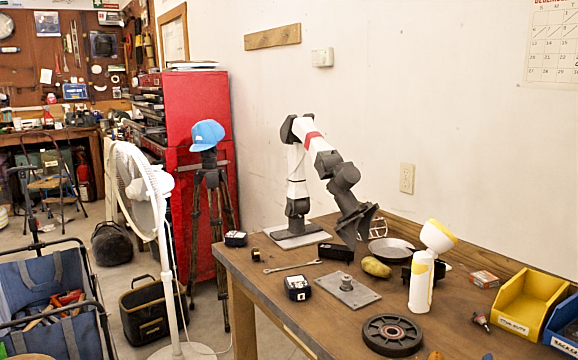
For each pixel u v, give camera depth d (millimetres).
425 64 1239
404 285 1091
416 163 1336
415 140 1324
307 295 1037
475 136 1130
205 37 2780
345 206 1100
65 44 4880
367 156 1540
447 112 1199
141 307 2121
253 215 2547
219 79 2426
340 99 1625
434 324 915
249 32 2207
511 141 1040
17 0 4534
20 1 4554
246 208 2625
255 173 2423
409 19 1262
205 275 2638
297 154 1348
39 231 3880
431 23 1194
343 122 1632
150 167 1564
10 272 2039
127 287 2809
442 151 1238
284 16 1880
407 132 1348
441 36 1172
